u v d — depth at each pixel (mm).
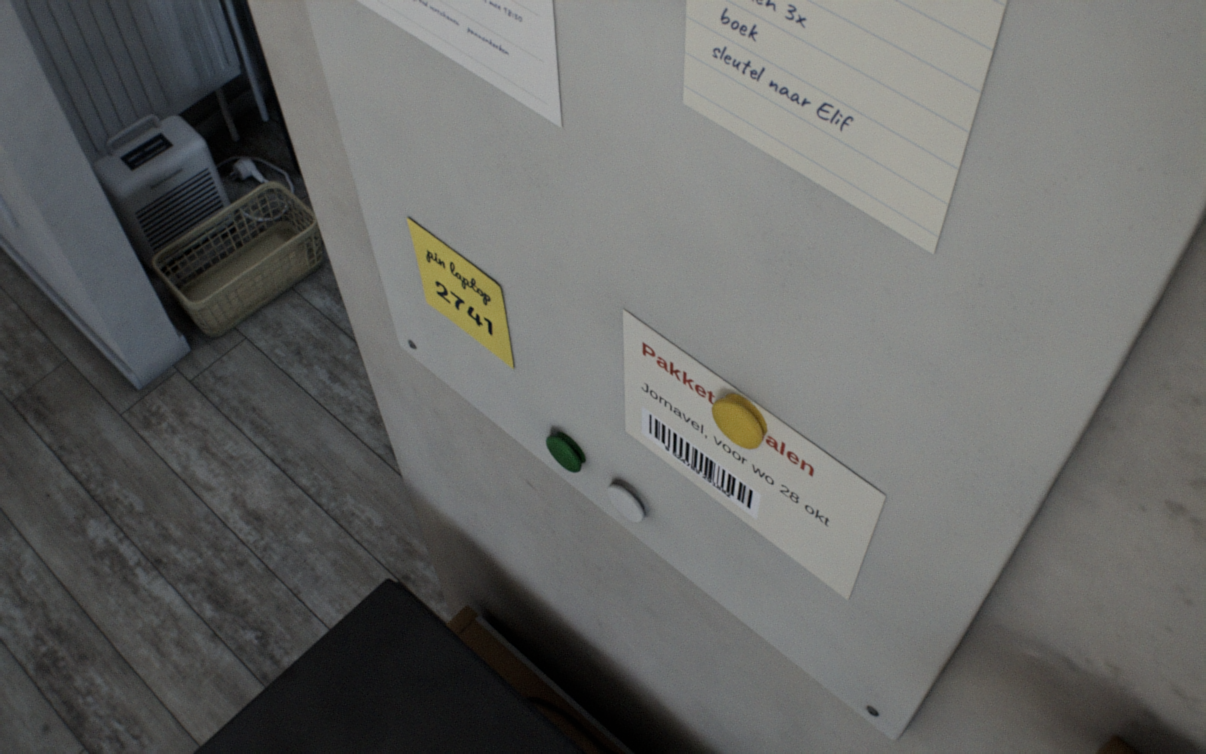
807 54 348
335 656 963
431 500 1068
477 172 553
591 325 573
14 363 2075
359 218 737
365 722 930
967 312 373
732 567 644
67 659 1747
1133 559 410
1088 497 407
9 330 2119
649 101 421
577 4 413
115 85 2053
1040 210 323
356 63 569
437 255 651
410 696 943
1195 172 277
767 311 456
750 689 790
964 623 503
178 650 1757
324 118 673
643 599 825
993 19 291
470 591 1199
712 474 584
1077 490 409
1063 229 321
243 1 1982
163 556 1849
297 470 1937
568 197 508
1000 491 422
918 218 360
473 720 931
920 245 367
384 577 1825
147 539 1867
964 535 458
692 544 663
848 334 427
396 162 611
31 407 2018
